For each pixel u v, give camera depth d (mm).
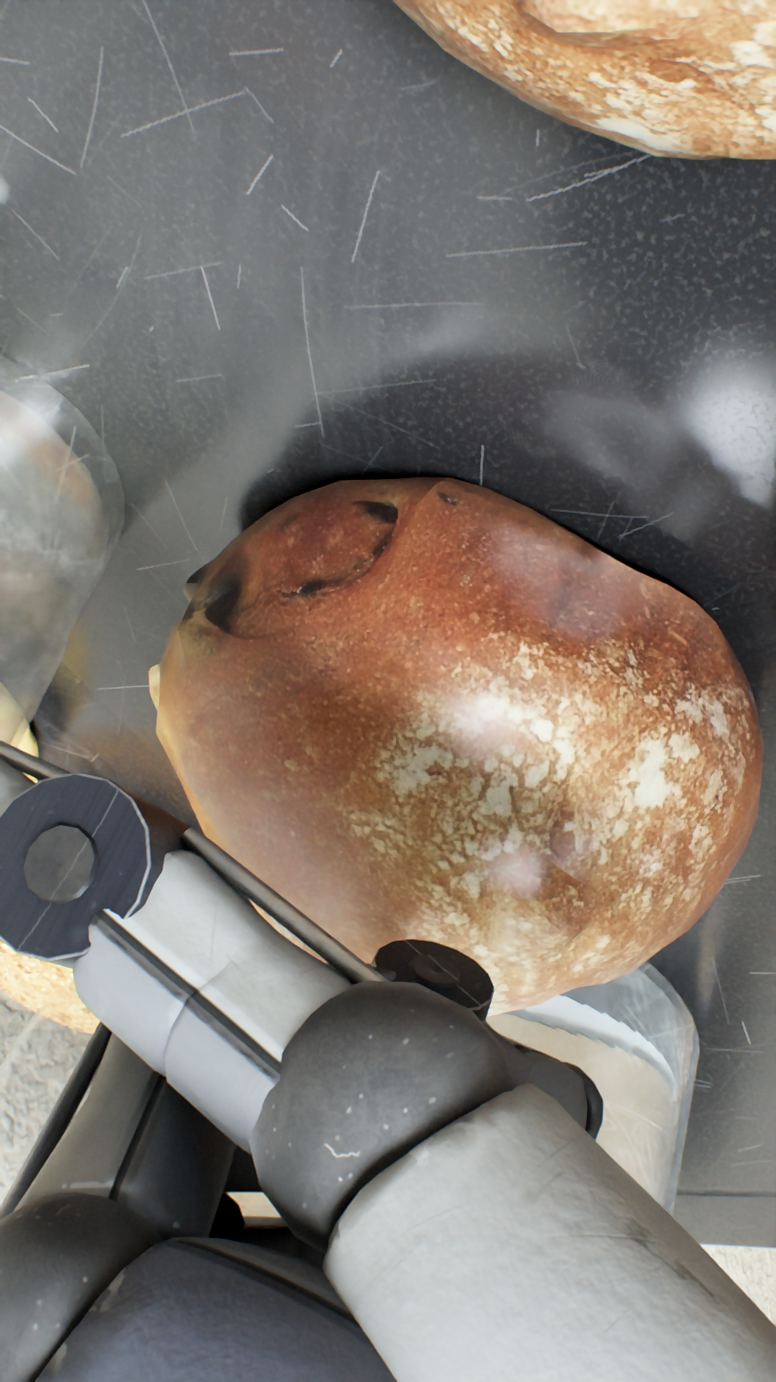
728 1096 331
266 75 174
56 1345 95
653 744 193
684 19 101
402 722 189
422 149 175
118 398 224
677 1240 96
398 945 153
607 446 200
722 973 293
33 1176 114
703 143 124
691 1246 97
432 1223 93
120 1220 103
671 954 293
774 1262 818
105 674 283
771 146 122
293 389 211
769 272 172
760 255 171
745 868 263
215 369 213
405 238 185
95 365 220
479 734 188
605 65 112
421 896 194
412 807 190
